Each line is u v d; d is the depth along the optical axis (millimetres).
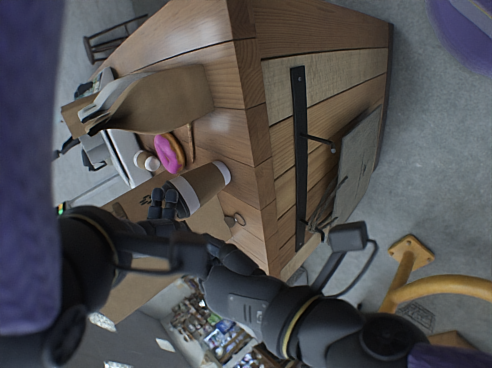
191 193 300
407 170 898
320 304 133
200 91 269
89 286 82
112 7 1808
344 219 659
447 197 780
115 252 119
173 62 304
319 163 475
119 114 223
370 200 1158
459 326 925
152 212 253
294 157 389
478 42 357
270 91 286
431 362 64
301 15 273
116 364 3893
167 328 9019
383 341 86
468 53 397
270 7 230
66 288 67
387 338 86
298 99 331
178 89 251
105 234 117
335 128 479
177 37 262
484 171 600
